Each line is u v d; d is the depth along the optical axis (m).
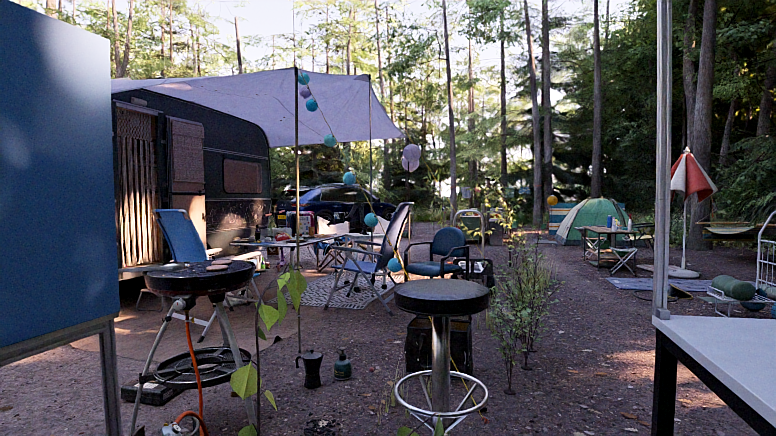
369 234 5.140
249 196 6.404
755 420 0.705
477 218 9.662
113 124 4.078
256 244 4.219
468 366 2.557
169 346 3.162
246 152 6.318
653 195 15.020
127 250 4.337
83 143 1.153
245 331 3.535
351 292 4.956
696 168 5.421
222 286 1.808
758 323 1.083
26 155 1.002
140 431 1.127
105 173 1.224
